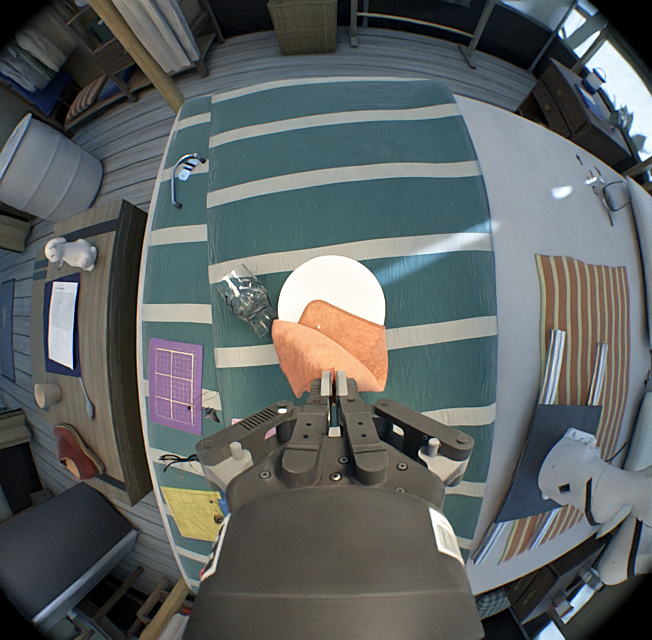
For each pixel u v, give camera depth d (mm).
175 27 275
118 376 671
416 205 466
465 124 426
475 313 431
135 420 733
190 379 483
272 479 90
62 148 722
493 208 460
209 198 491
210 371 484
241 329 480
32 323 1156
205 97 509
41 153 590
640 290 411
